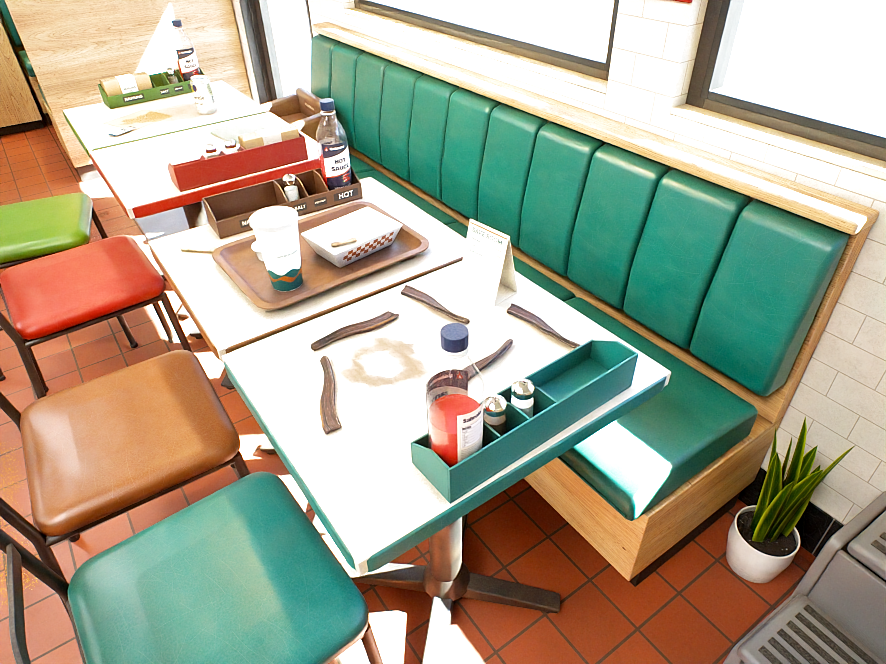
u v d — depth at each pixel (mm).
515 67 1806
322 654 936
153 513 1712
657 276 1458
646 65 1440
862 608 1153
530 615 1454
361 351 1079
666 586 1503
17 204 2212
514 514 1680
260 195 1511
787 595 1477
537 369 1029
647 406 1348
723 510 1634
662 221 1414
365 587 1521
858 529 1189
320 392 997
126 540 1095
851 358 1293
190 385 1410
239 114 2139
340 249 1361
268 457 1865
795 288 1204
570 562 1561
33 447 1273
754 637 1199
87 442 1273
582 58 1647
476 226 1160
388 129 2276
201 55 3571
